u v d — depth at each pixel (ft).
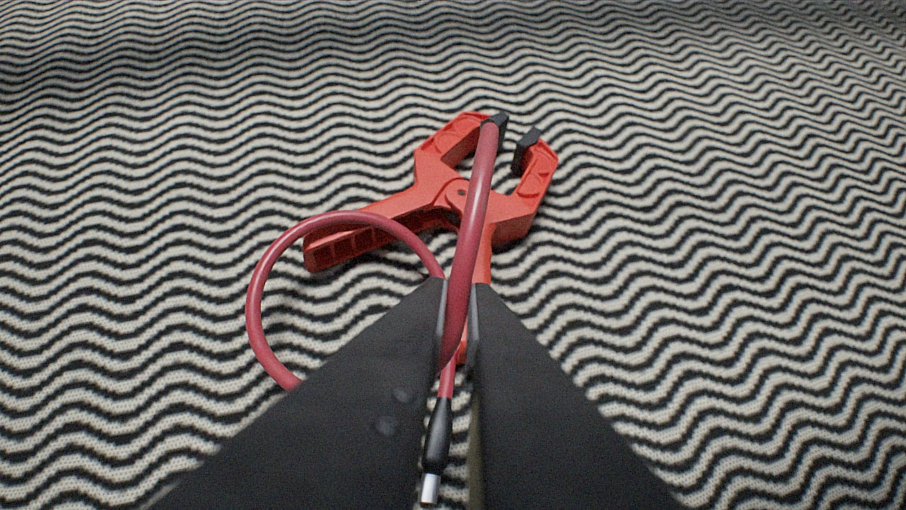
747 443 0.698
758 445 0.697
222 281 0.758
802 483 0.671
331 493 0.181
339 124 0.952
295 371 0.696
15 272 0.728
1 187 0.808
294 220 0.828
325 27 1.108
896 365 0.786
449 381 0.684
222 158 0.884
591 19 1.222
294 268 0.781
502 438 0.233
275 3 1.144
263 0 1.147
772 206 0.948
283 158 0.896
